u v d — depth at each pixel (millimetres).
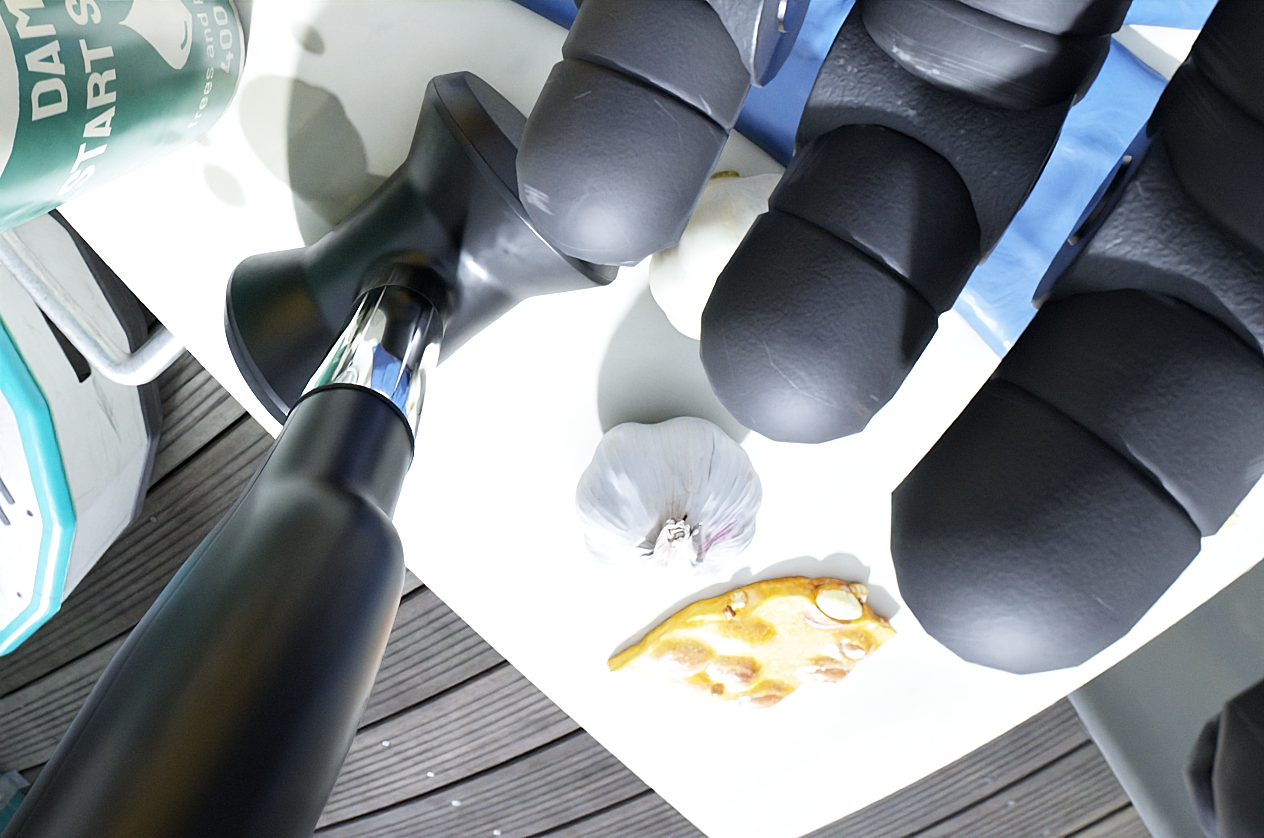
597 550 172
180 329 253
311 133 227
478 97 164
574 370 202
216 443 859
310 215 231
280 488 87
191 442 872
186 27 194
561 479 205
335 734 54
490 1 203
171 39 185
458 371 216
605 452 178
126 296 829
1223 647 140
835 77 57
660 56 64
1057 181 137
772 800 177
